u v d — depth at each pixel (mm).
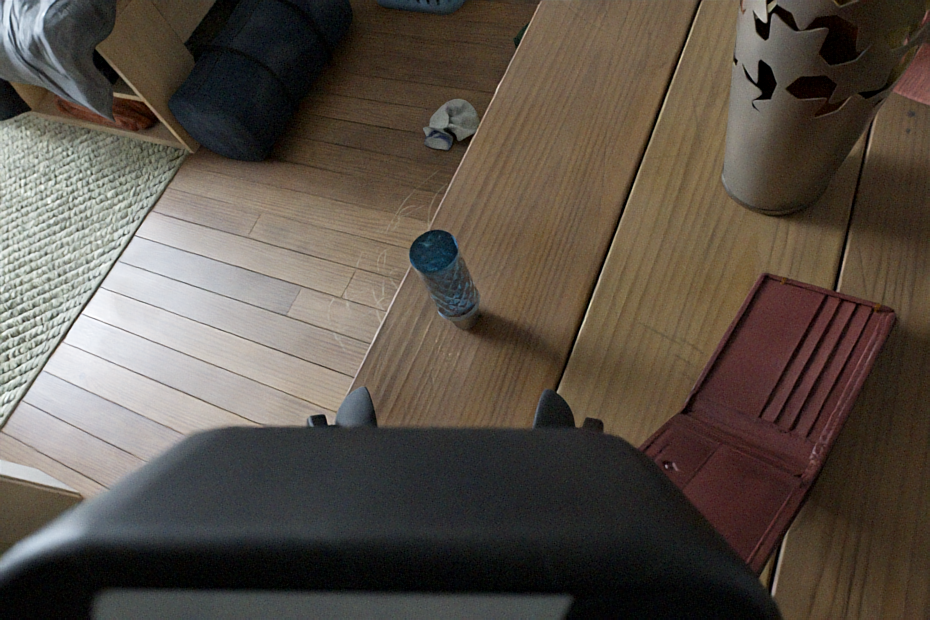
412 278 483
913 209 414
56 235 1717
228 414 1335
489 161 517
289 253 1496
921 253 399
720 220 444
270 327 1412
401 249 1423
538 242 471
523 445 53
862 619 322
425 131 1556
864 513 343
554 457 50
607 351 420
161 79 1582
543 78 545
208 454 50
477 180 511
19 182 1861
